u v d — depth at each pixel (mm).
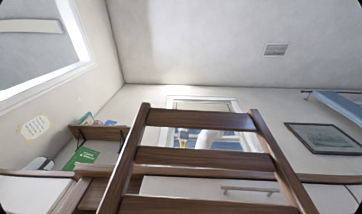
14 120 875
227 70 2260
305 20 1837
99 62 1711
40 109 1028
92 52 1553
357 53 2045
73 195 401
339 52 2048
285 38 1963
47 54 2224
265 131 361
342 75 2243
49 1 1824
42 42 2122
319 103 1976
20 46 2170
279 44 2006
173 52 2129
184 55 2149
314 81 2316
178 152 314
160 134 1378
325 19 1824
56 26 1935
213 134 688
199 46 2064
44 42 2120
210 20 1869
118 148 1240
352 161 1167
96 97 1674
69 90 1276
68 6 1262
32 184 544
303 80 2312
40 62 2306
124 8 1829
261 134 359
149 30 1966
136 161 295
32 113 976
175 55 2154
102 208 221
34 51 2206
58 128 1178
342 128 1524
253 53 2092
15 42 2138
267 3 1746
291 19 1834
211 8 1793
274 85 2382
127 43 2077
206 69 2264
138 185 430
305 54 2077
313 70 2211
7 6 1863
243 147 1383
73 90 1322
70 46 2136
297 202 245
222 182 411
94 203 387
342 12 1773
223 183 409
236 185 405
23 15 1926
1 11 1895
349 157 1202
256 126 384
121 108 1789
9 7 1871
